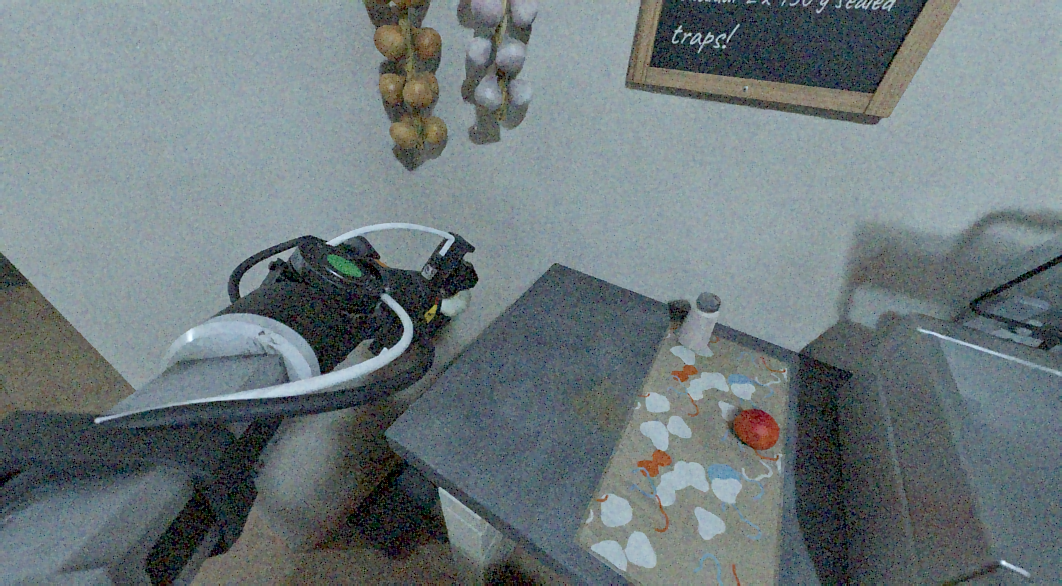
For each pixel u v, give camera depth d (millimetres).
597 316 763
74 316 554
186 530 96
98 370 1665
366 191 917
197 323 698
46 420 94
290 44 668
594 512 470
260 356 149
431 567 1143
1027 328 411
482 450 529
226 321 148
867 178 529
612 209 766
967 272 523
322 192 819
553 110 726
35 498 86
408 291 303
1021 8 394
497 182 891
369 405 1221
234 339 147
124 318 604
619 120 669
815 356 696
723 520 468
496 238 988
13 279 2062
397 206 1020
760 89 529
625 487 495
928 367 423
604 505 477
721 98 573
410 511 1260
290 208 772
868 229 558
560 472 508
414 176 1035
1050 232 463
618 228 780
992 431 443
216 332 146
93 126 504
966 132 458
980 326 458
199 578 1099
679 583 415
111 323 593
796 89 508
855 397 546
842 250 589
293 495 1070
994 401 467
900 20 435
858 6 447
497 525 481
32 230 491
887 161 509
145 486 89
